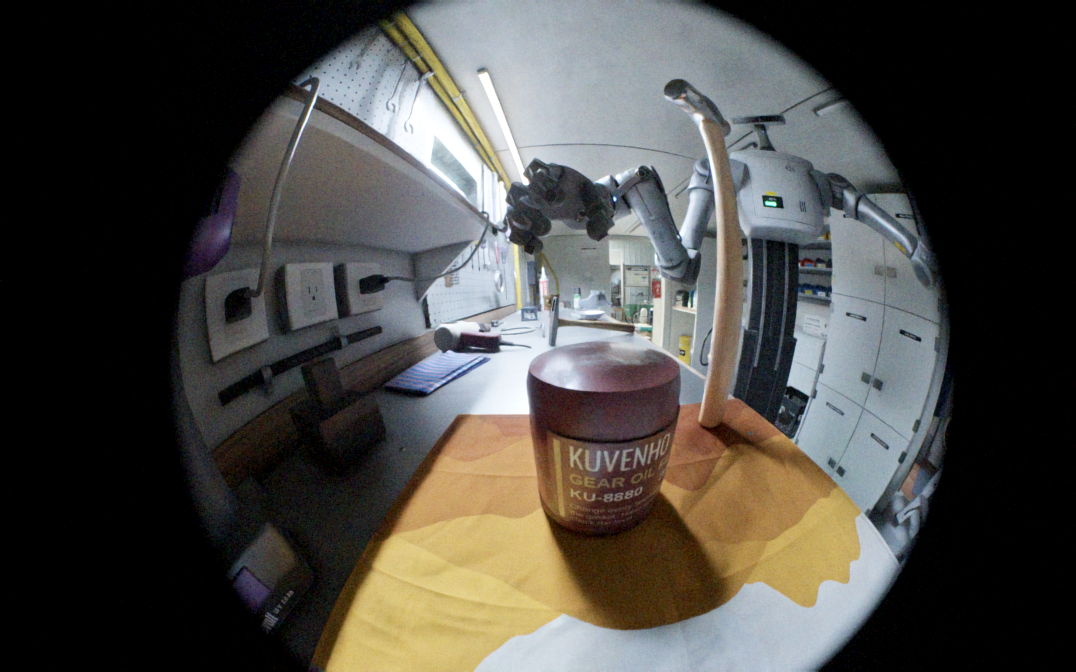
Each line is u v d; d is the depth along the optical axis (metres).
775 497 0.099
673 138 0.618
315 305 0.179
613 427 0.079
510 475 0.158
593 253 2.783
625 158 0.874
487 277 0.974
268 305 0.118
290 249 0.133
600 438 0.082
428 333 0.521
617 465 0.085
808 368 0.906
